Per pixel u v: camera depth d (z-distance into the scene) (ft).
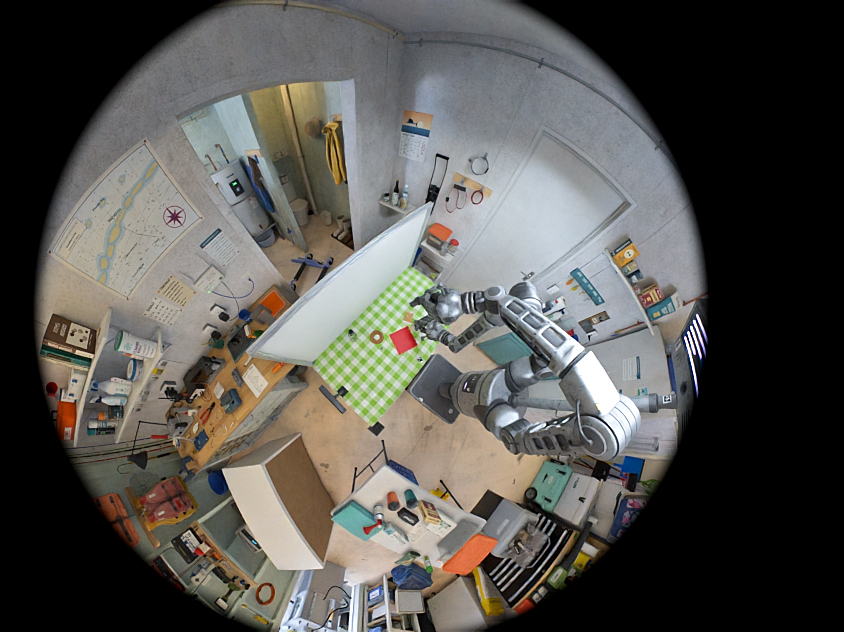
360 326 3.684
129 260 0.752
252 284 3.174
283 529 1.472
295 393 5.192
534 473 3.155
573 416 0.562
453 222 4.268
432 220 4.769
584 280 2.019
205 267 1.990
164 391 1.791
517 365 1.994
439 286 1.631
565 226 1.971
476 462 3.951
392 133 3.002
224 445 2.581
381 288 3.770
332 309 2.433
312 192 8.072
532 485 2.806
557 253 2.500
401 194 4.769
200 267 1.903
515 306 1.114
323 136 4.361
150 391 1.445
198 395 2.339
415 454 4.313
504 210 3.012
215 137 2.941
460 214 3.898
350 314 3.249
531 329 0.870
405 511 1.886
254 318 2.932
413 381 4.844
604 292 1.638
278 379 2.791
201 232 1.617
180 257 1.496
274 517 1.609
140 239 0.805
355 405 2.960
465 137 2.190
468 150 2.396
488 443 4.242
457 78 1.163
